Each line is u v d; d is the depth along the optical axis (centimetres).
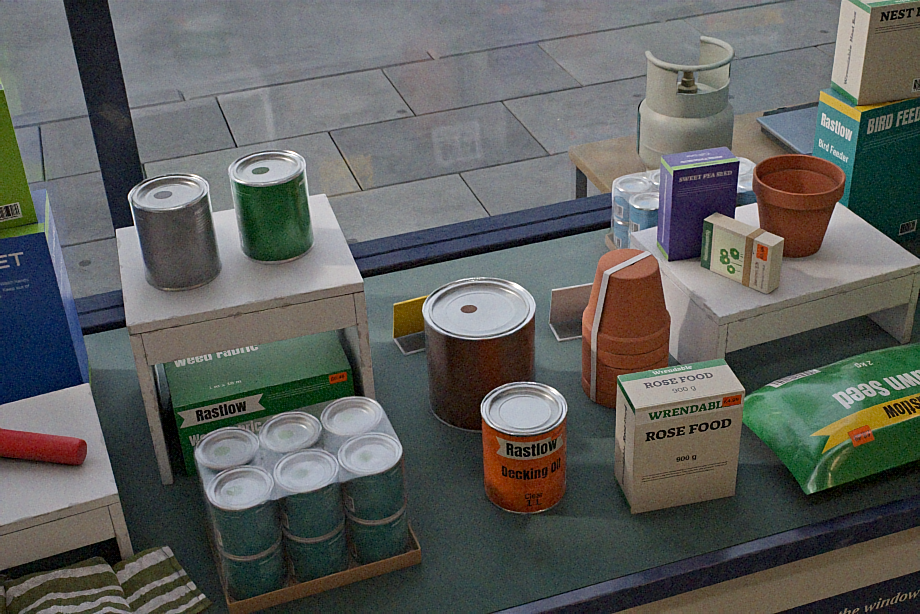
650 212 199.1
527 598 146.4
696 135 253.1
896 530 157.3
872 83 192.5
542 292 202.9
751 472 163.4
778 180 185.2
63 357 173.7
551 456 154.6
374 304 202.2
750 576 155.1
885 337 187.7
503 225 220.3
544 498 157.6
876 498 158.1
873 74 191.7
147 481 167.5
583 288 190.3
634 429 150.3
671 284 180.9
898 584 165.7
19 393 174.9
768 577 156.3
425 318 168.9
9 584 144.4
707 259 179.0
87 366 186.1
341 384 167.7
